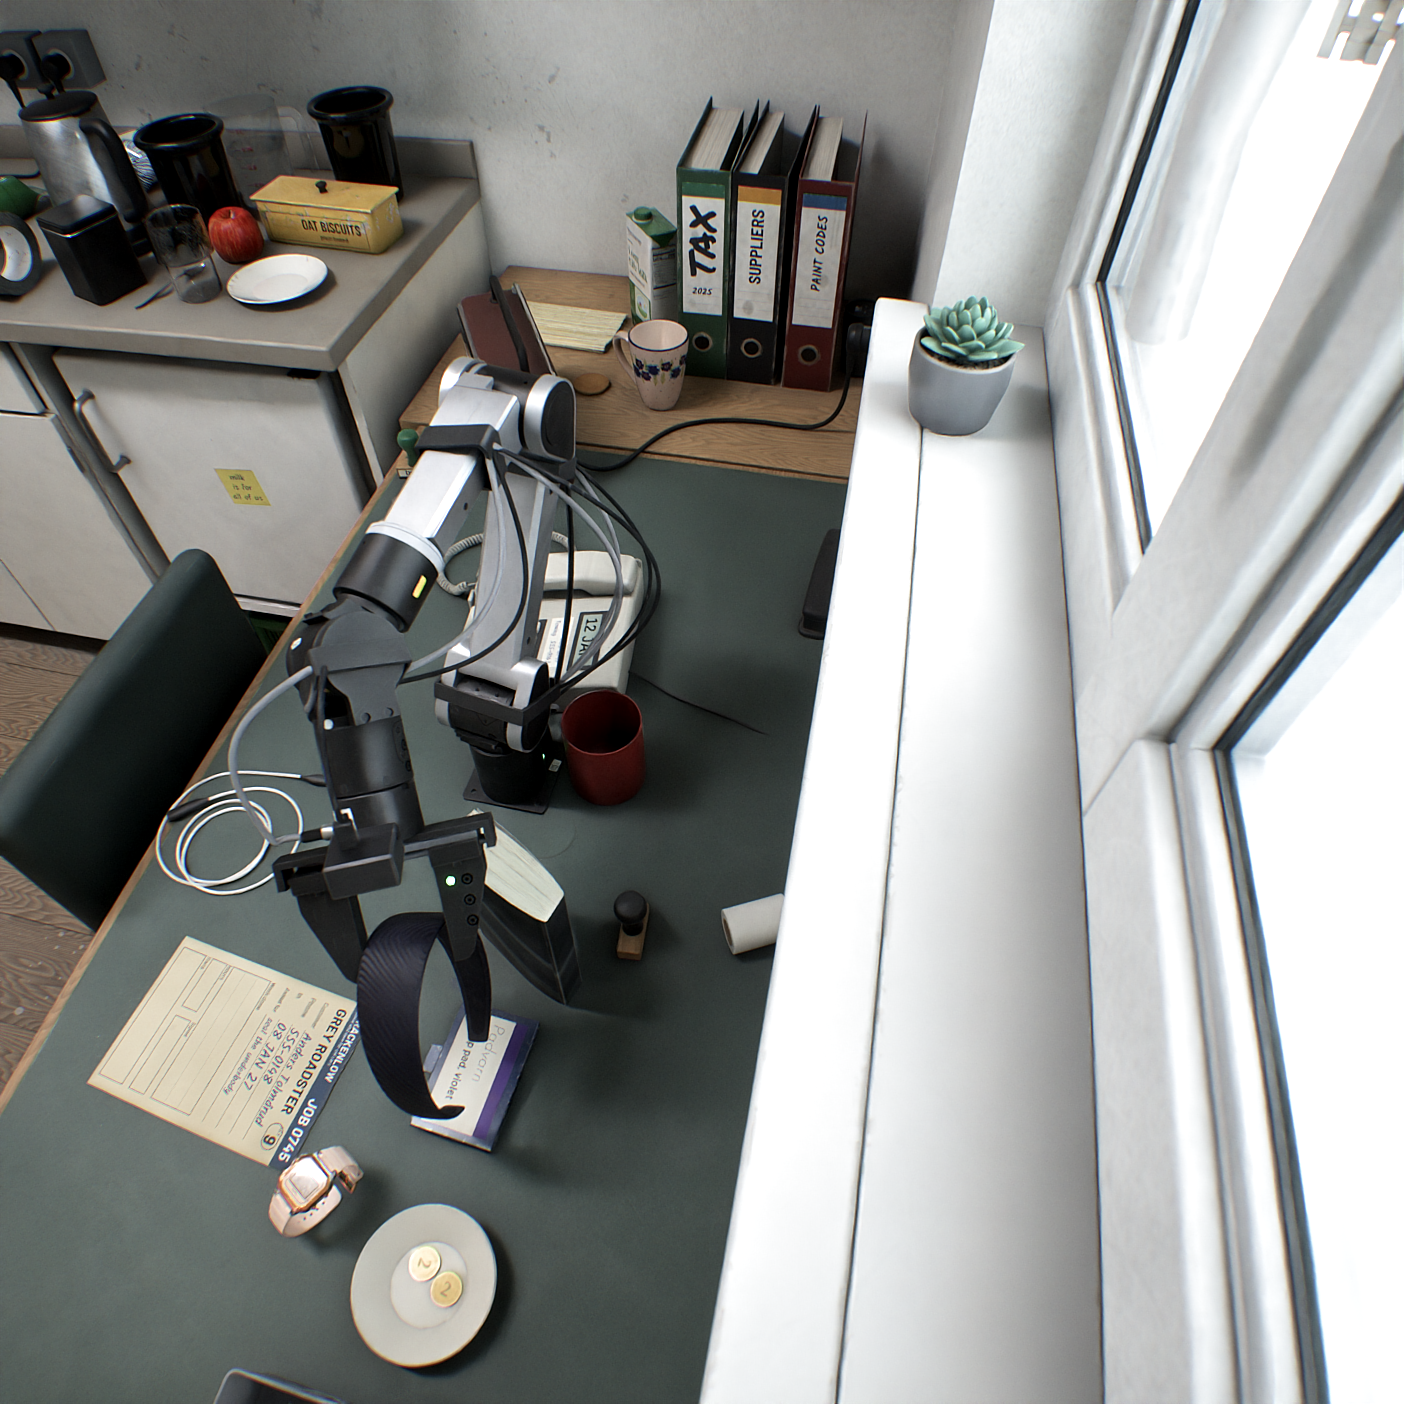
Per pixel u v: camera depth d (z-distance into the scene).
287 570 1.638
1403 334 0.241
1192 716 0.377
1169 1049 0.311
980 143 0.741
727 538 1.191
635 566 1.061
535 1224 0.698
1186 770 0.374
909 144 1.367
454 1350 0.626
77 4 1.411
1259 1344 0.247
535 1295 0.668
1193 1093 0.300
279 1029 0.788
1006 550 0.657
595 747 0.980
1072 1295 0.371
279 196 1.325
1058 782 0.533
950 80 1.142
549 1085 0.765
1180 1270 0.270
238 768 0.962
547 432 0.698
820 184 1.159
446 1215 0.685
